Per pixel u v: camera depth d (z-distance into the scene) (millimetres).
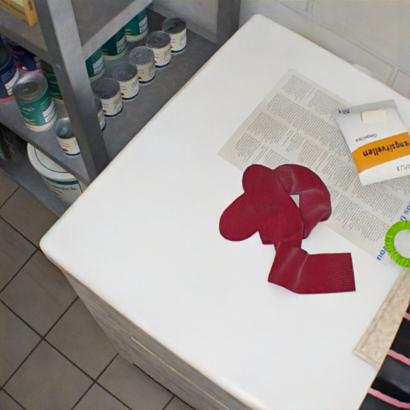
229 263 760
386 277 752
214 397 876
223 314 730
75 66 753
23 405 1470
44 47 745
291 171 812
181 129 851
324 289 743
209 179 815
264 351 708
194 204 798
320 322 725
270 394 684
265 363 702
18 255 1668
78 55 743
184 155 832
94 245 769
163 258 762
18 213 1728
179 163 826
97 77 1205
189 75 1220
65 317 1588
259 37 935
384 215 793
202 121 858
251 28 944
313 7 1011
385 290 744
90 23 764
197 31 1311
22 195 1756
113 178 814
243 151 836
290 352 708
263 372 696
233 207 793
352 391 684
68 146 1089
